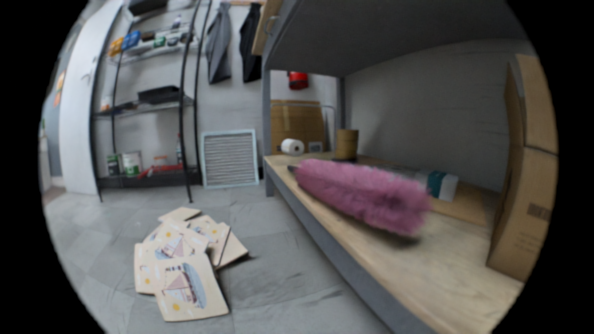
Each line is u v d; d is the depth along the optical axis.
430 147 0.537
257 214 0.737
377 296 0.140
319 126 1.294
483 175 0.301
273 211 0.771
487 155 0.285
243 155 1.125
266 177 0.913
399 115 0.681
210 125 1.073
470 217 0.171
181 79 0.667
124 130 0.787
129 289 0.157
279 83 1.195
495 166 0.251
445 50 0.362
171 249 0.305
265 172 0.907
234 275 0.364
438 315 0.053
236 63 1.052
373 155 0.885
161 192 0.884
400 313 0.098
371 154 0.900
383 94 0.757
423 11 0.207
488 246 0.090
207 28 0.897
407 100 0.620
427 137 0.547
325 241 0.279
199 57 0.918
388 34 0.380
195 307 0.205
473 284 0.057
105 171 0.724
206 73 0.988
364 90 0.891
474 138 0.336
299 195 0.377
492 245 0.076
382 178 0.215
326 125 1.376
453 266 0.101
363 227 0.231
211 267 0.320
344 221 0.254
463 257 0.105
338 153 0.755
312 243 0.531
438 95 0.461
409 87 0.594
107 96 0.501
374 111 0.841
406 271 0.126
